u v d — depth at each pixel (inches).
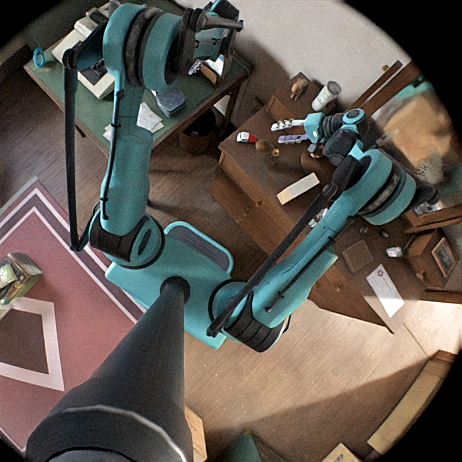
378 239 38.11
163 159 68.14
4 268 53.85
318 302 58.26
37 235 63.29
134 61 10.82
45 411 58.53
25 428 57.36
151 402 3.02
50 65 40.07
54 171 65.58
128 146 14.28
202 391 62.46
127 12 9.84
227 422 62.00
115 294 63.27
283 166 38.12
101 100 40.01
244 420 62.35
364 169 13.71
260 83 46.18
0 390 57.99
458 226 33.04
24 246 62.71
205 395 62.40
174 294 15.89
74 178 15.41
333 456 60.91
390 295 37.24
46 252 63.02
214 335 19.77
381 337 67.46
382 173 12.95
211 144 69.62
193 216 67.08
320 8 26.51
